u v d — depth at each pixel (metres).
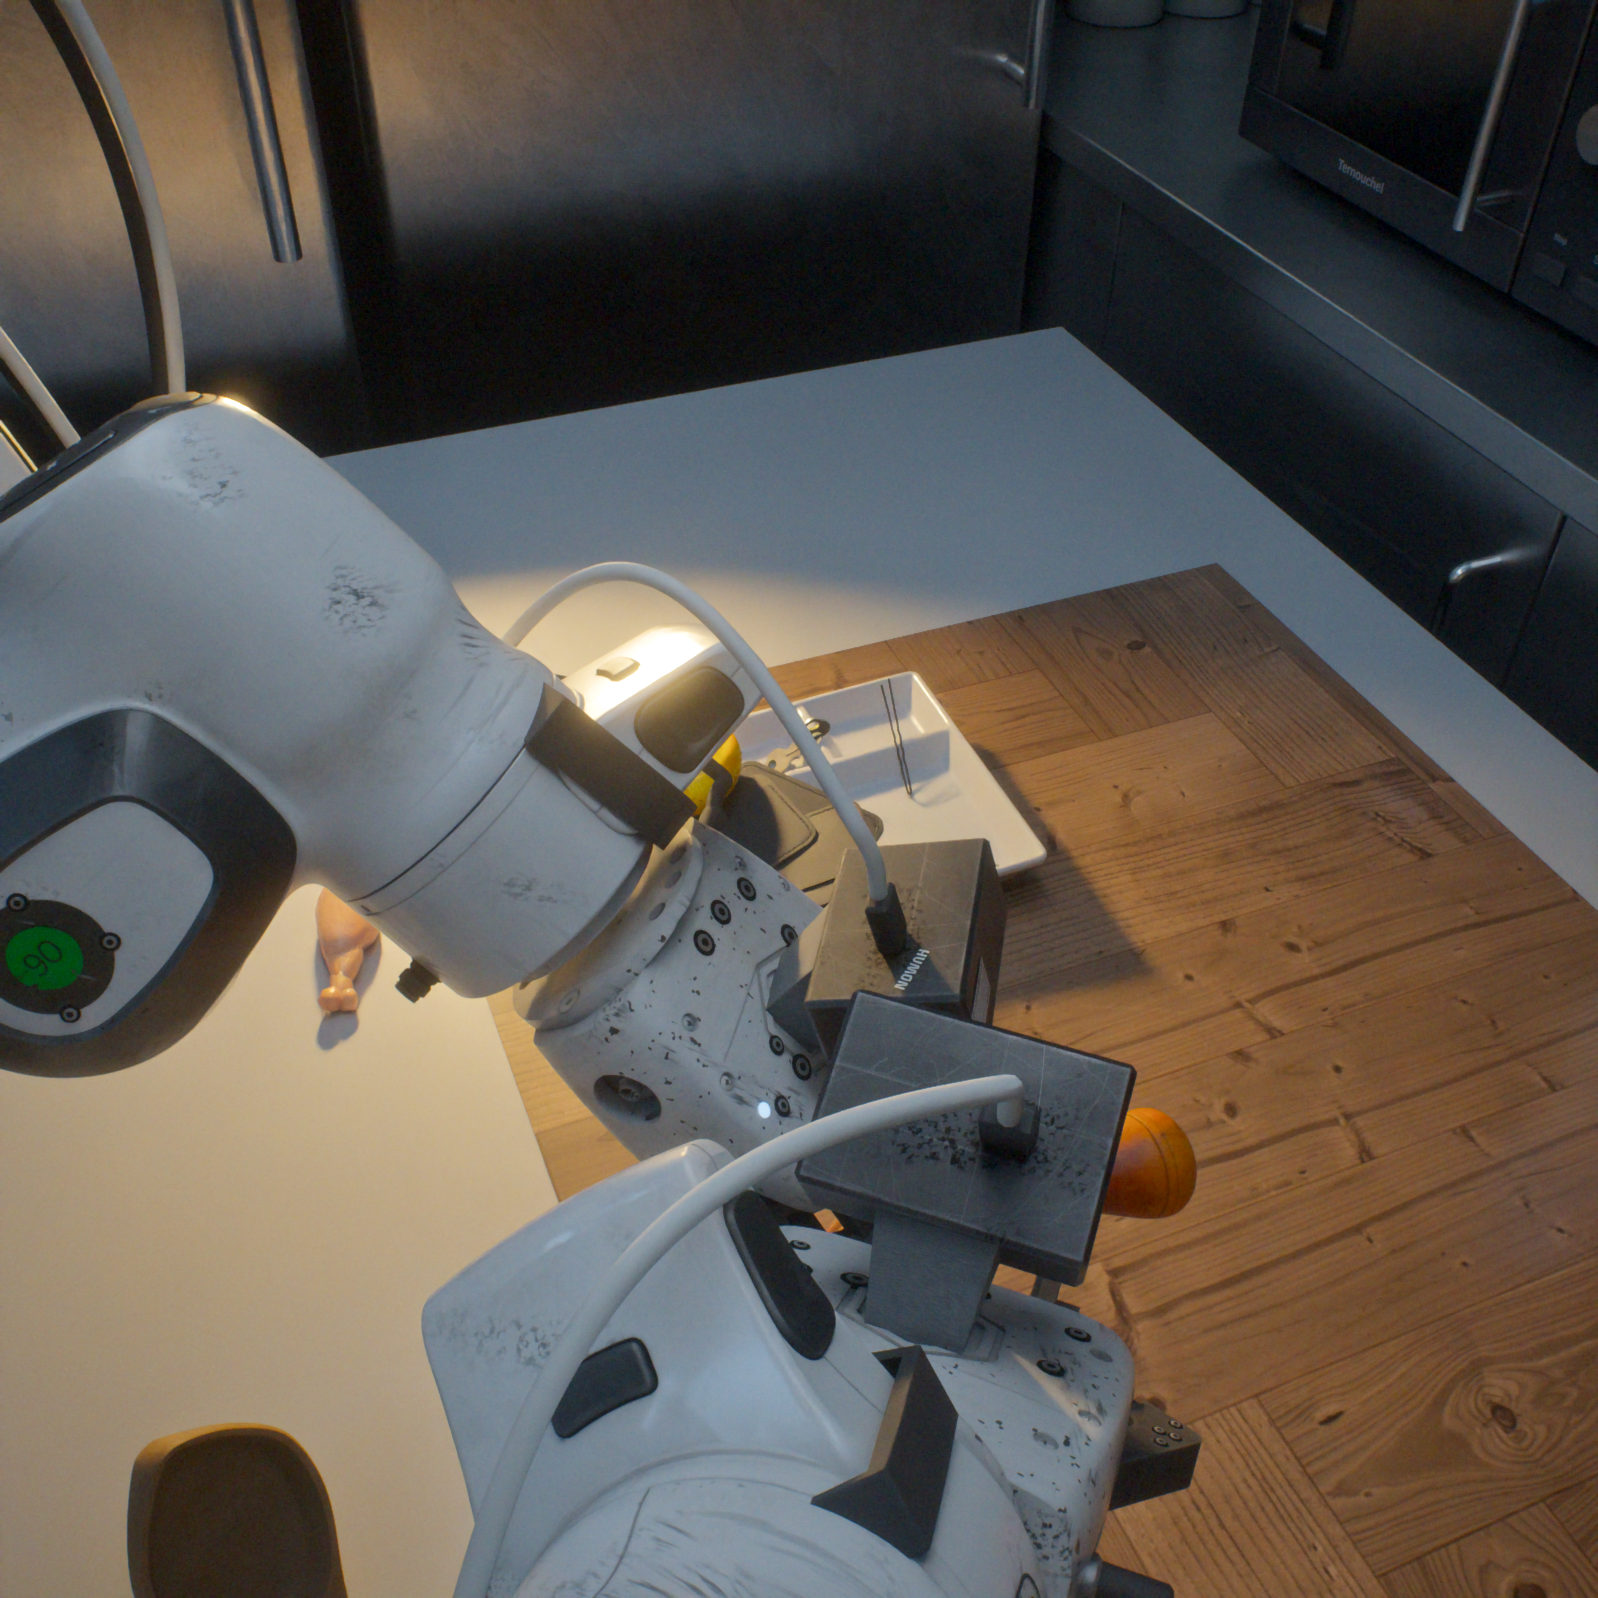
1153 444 1.328
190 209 1.249
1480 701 1.073
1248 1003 0.869
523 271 1.502
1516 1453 0.681
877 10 1.474
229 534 0.396
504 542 1.205
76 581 0.391
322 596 0.407
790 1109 0.481
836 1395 0.273
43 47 1.147
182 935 0.409
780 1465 0.262
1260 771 1.015
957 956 0.450
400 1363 0.707
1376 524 1.309
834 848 0.896
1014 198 1.645
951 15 1.503
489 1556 0.261
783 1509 0.249
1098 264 1.608
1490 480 1.180
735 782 0.926
